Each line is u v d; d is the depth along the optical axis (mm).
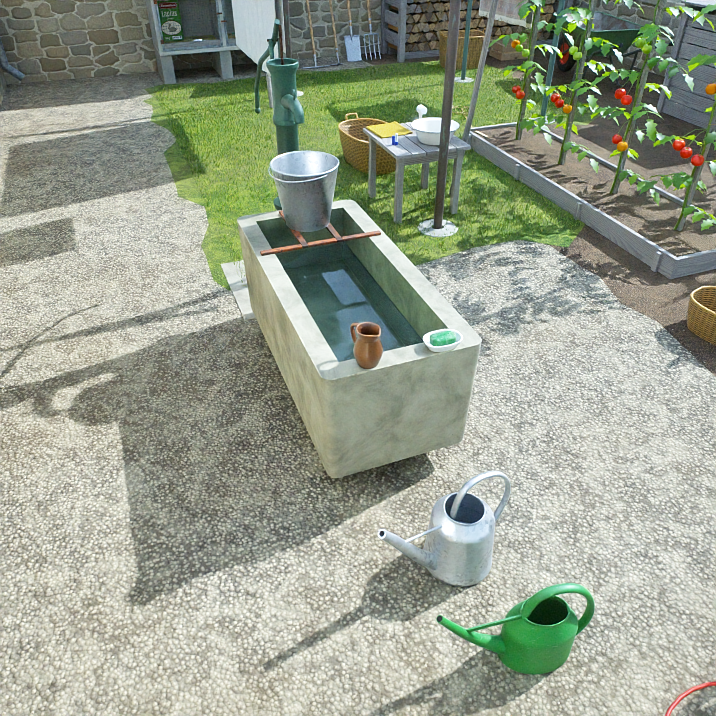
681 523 2184
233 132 5495
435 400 2158
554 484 2323
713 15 5266
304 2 7362
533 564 2054
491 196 4401
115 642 1845
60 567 2045
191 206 4272
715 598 1957
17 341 3036
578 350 2978
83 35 6763
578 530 2160
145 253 3742
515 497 2275
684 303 3304
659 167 4840
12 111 5989
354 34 7768
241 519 2197
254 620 1900
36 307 3274
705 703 1709
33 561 2063
